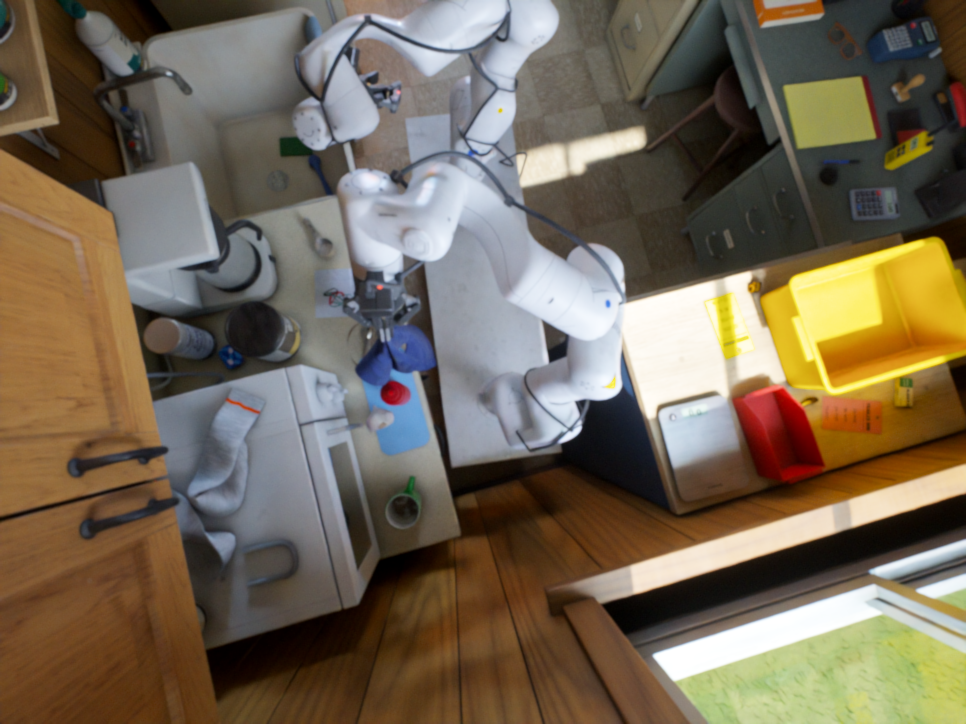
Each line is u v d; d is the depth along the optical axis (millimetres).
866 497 765
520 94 2141
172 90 1286
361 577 834
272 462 788
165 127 1193
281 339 948
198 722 509
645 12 1848
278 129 1540
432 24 645
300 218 1105
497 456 1221
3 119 735
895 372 916
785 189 1464
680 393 1014
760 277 1048
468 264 1266
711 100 1759
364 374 818
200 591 763
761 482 1004
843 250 1064
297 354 1075
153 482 539
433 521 1054
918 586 701
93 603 420
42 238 477
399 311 722
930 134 1263
